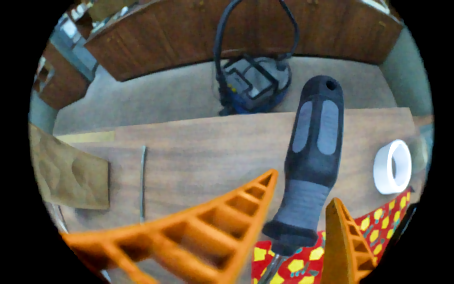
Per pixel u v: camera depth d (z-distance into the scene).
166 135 0.281
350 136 0.233
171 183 0.246
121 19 0.846
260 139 0.256
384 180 0.162
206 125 0.278
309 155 0.063
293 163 0.069
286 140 0.250
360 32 0.955
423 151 0.125
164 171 0.255
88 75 1.810
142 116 1.439
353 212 0.181
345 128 0.241
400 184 0.143
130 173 0.261
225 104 1.123
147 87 1.583
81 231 0.206
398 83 1.005
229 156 0.252
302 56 1.476
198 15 1.008
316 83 0.082
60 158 0.139
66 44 1.097
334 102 0.073
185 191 0.238
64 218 0.218
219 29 0.594
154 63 1.472
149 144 0.279
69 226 0.208
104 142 0.298
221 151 0.257
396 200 0.156
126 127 0.303
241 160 0.247
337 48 1.234
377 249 0.123
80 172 0.184
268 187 0.058
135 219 0.224
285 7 0.703
